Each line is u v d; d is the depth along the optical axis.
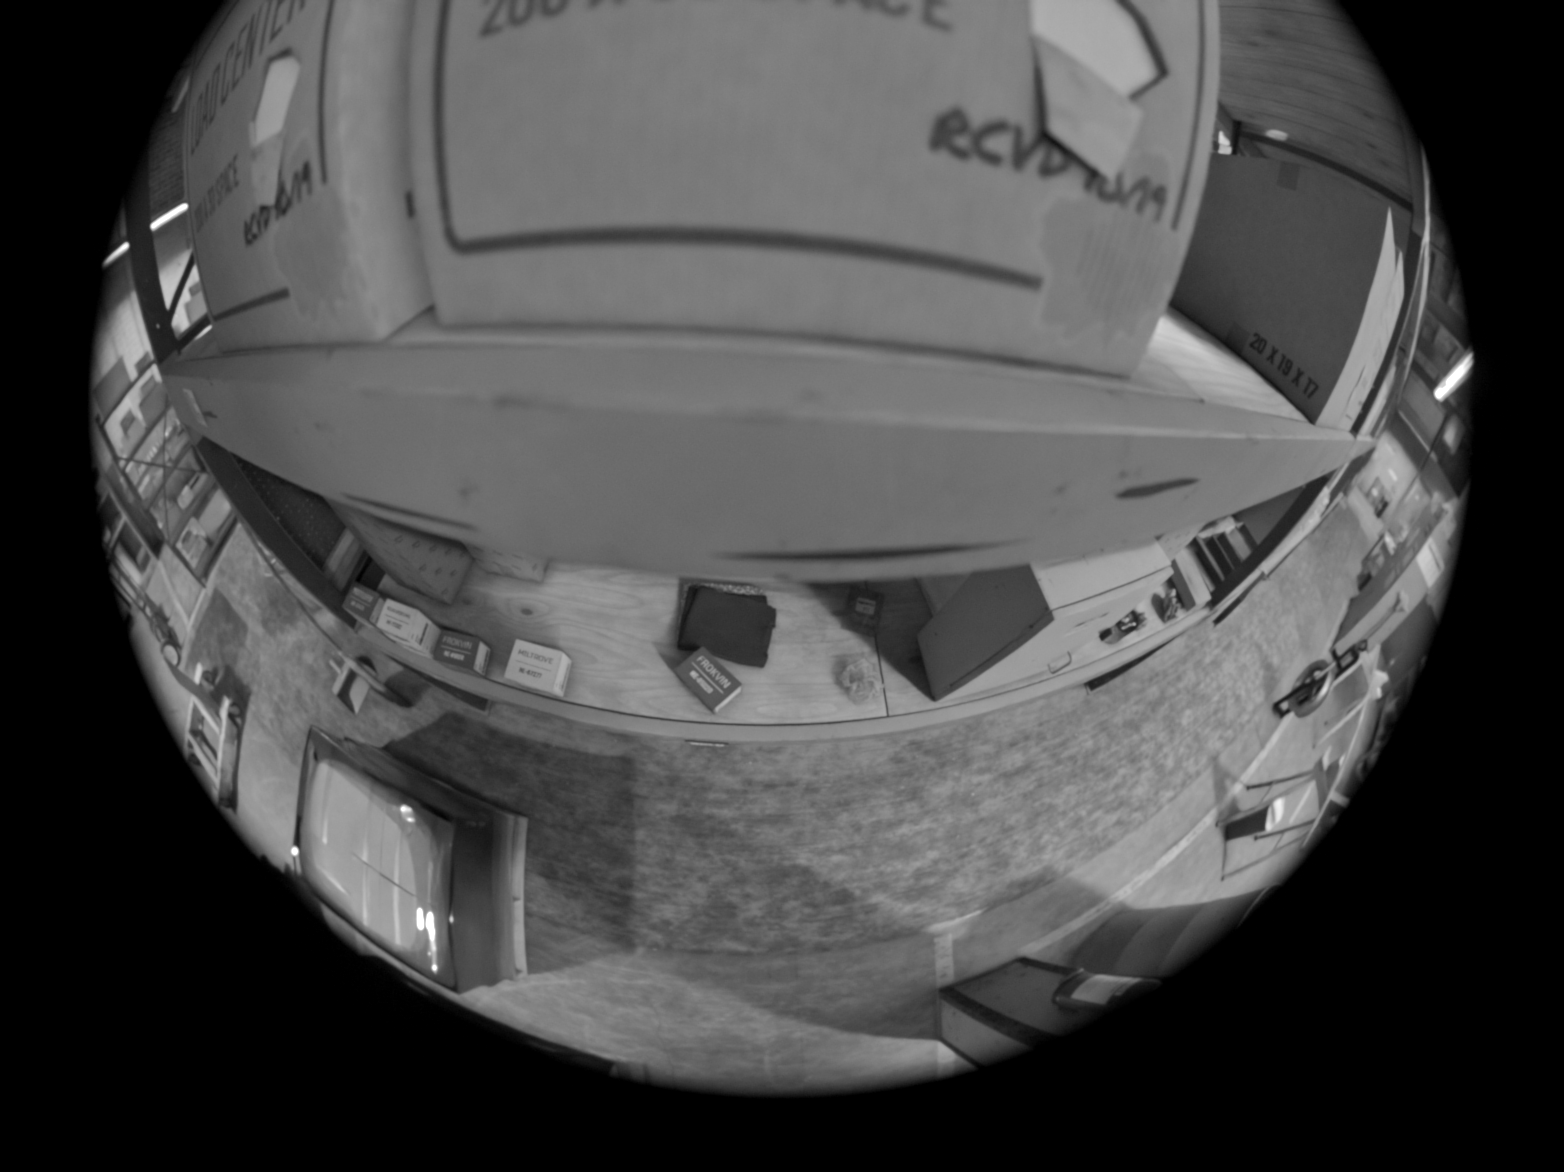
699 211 0.142
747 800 1.060
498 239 0.140
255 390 0.107
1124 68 0.092
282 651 0.690
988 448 0.147
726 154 0.129
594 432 0.136
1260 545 0.666
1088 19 0.081
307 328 0.132
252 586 0.802
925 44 0.100
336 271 0.117
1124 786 0.836
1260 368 0.352
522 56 0.093
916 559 0.194
